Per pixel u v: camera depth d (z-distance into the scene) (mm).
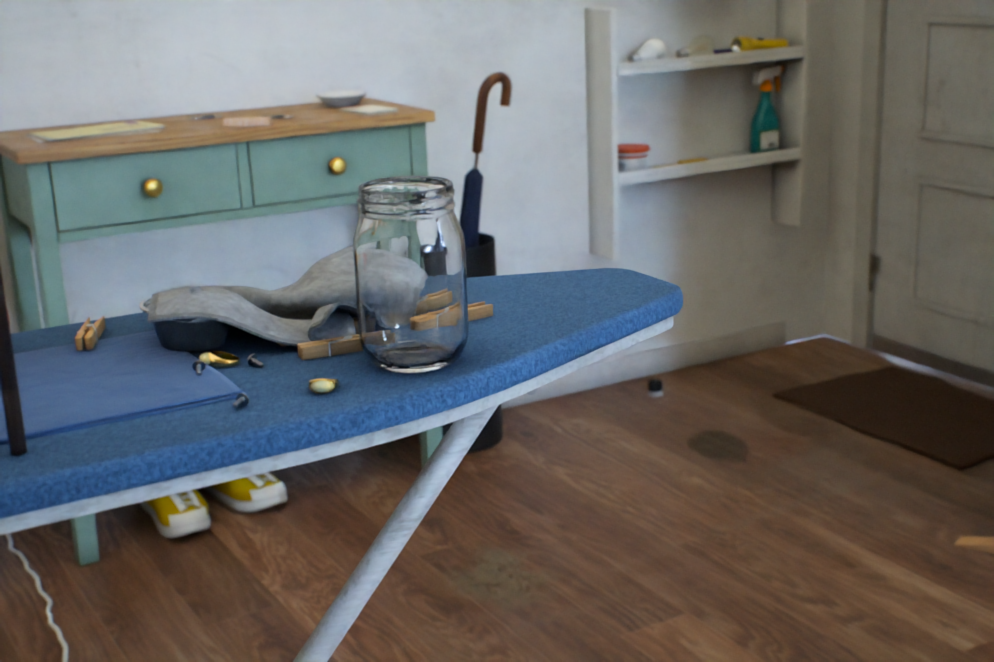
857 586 2524
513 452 3208
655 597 2504
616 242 3429
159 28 2853
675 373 3727
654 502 2909
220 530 2847
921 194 3617
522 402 3520
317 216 3125
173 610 2521
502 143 3327
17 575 2685
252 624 2459
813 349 3894
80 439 881
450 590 2555
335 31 3047
